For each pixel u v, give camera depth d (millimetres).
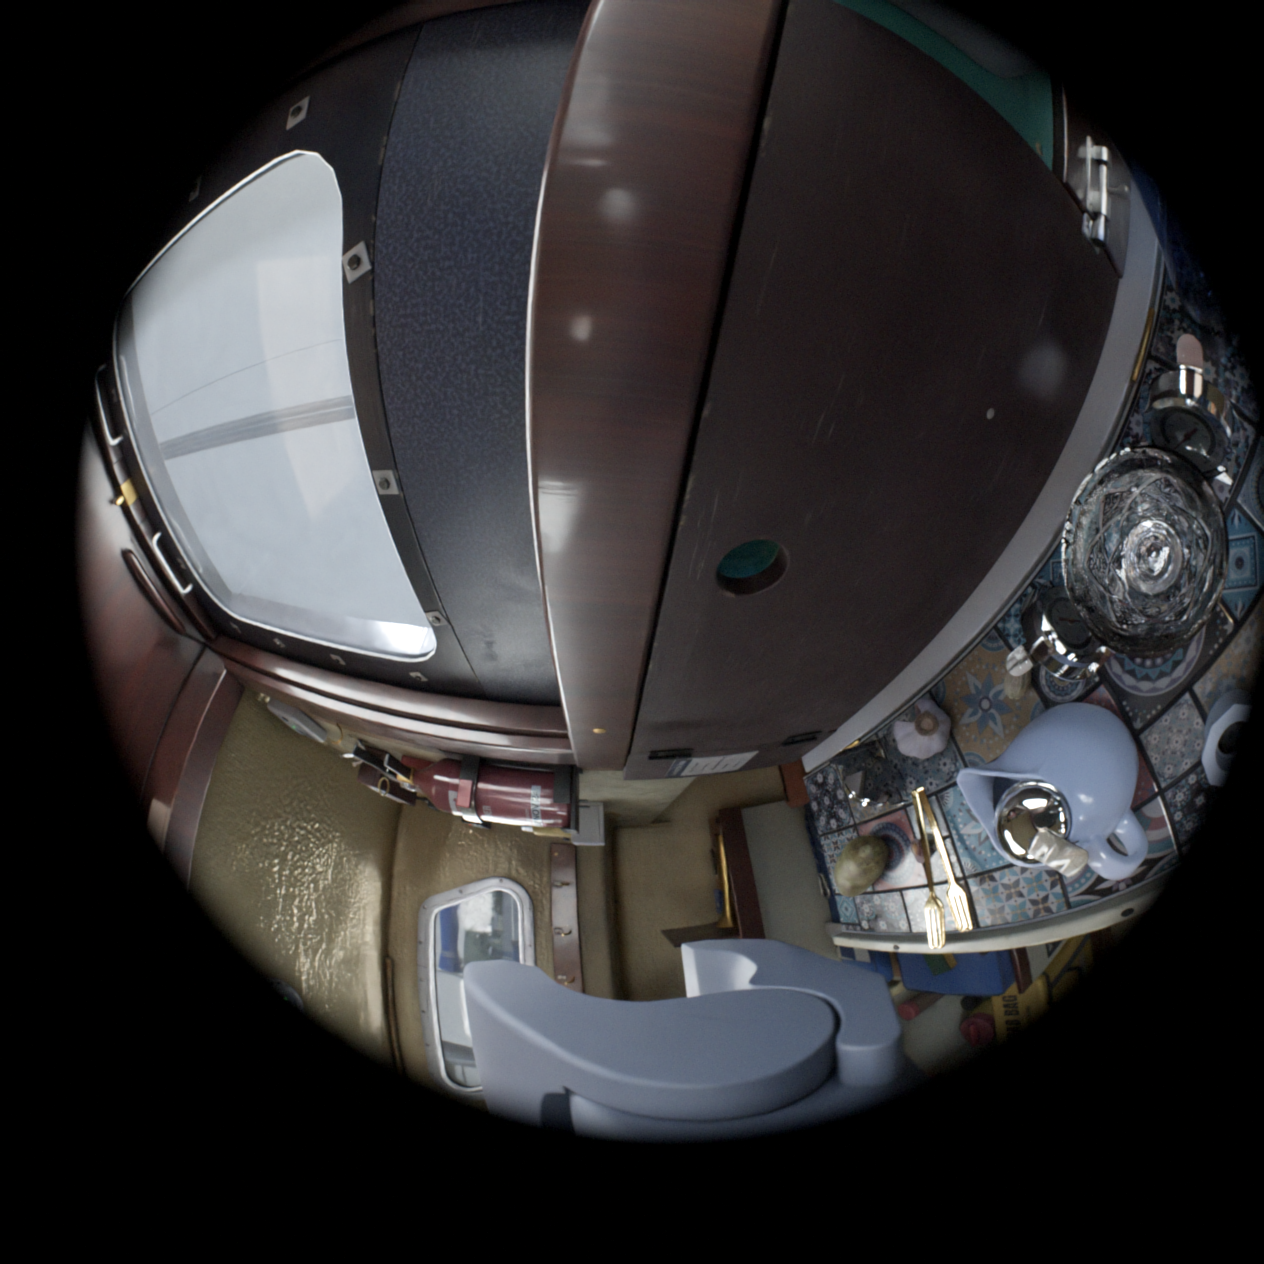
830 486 145
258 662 242
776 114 51
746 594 185
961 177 55
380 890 327
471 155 72
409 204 79
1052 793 78
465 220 93
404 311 112
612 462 120
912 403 121
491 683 313
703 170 62
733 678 243
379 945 214
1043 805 78
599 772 436
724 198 68
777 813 903
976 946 80
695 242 77
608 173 61
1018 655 134
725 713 285
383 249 89
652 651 208
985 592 222
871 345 106
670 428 115
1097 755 69
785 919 603
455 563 211
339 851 299
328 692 267
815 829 801
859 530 164
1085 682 115
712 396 116
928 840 204
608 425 111
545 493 124
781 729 341
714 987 53
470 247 102
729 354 106
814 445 131
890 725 308
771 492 144
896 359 109
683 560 162
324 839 281
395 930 276
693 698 257
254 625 232
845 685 289
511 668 296
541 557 143
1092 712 93
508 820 321
